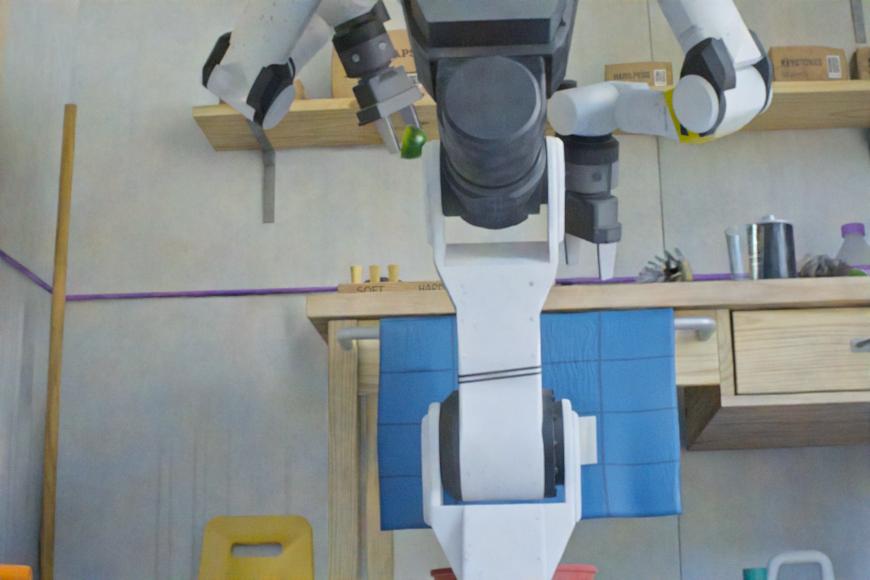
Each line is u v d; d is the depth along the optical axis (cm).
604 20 272.6
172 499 255.4
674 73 268.6
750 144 263.7
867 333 200.6
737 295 200.6
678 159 264.1
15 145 245.9
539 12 163.0
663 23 271.5
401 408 193.0
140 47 279.4
